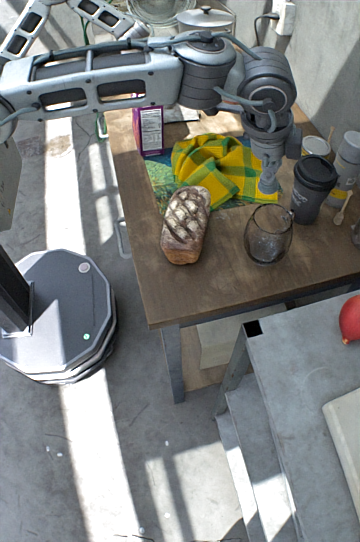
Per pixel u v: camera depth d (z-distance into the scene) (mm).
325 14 751
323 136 999
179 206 745
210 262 788
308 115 1045
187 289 757
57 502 1267
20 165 950
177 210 733
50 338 1376
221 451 1373
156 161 948
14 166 900
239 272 773
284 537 741
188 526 1215
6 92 335
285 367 585
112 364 1581
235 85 372
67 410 1477
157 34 1410
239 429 904
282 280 759
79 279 1505
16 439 1405
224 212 855
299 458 506
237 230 828
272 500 798
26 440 1405
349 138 698
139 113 835
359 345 595
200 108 398
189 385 1336
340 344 599
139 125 866
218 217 848
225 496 1274
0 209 789
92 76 339
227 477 1315
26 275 1525
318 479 485
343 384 562
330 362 584
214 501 1266
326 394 556
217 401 1155
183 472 1335
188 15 1052
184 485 1306
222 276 769
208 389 1510
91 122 2454
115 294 1755
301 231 821
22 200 2099
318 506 462
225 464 1344
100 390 1522
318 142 874
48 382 1441
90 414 1468
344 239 807
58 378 1440
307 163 724
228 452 1227
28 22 728
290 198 873
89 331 1388
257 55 357
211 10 1076
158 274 778
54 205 2061
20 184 2172
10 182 865
